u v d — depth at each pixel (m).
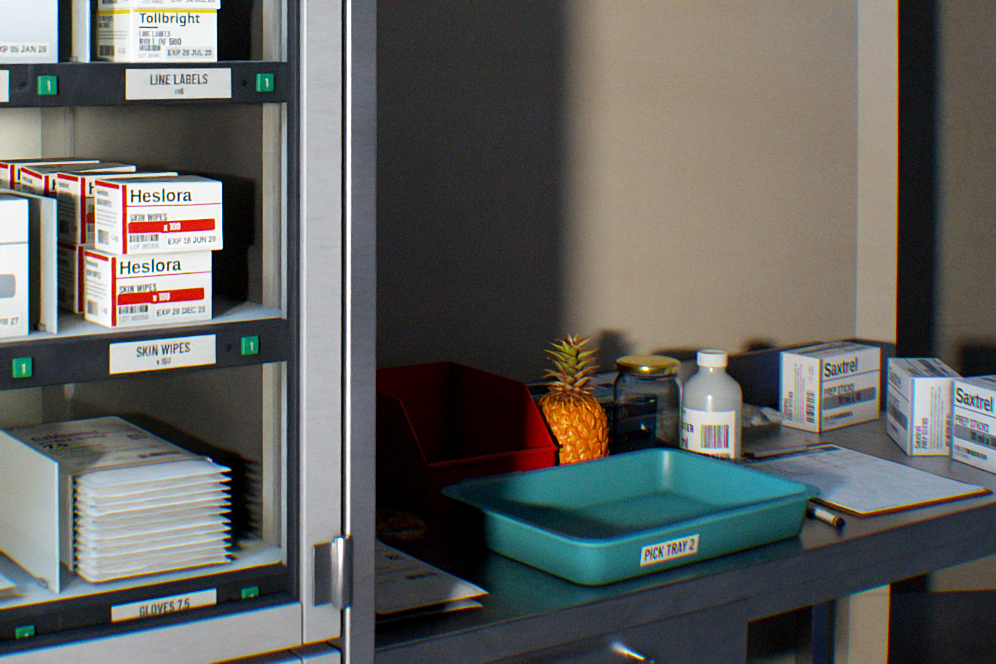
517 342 2.436
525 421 2.171
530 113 2.451
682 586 1.801
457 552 1.910
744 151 2.669
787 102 2.719
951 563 2.087
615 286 2.530
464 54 2.392
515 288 2.435
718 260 2.639
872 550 1.956
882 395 2.800
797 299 2.729
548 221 2.466
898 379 2.395
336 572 1.407
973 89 3.661
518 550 1.864
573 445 2.158
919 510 2.047
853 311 2.798
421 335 2.351
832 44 2.774
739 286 2.662
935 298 3.654
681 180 2.600
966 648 3.646
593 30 2.512
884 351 2.801
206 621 1.353
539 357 2.456
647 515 2.036
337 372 1.416
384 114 2.322
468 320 2.392
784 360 2.528
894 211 2.804
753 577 1.855
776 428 2.510
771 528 1.916
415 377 2.301
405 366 2.294
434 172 2.364
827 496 2.107
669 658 1.807
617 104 2.535
